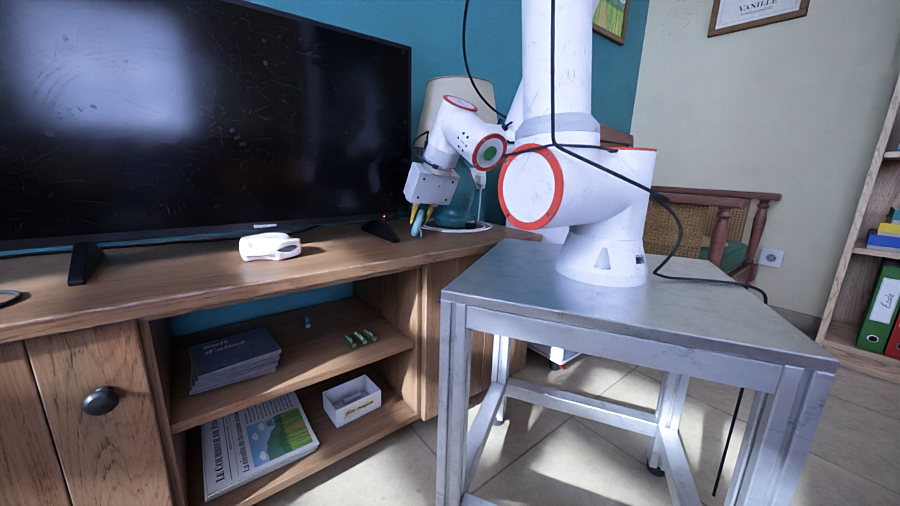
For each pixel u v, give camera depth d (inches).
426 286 30.25
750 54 63.28
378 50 30.90
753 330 15.57
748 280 61.84
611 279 20.67
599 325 16.44
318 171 29.79
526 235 37.89
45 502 17.40
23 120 19.22
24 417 16.31
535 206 17.52
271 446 28.70
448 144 28.79
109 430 18.41
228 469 26.46
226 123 25.03
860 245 49.92
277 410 32.82
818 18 56.25
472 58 48.59
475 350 36.25
